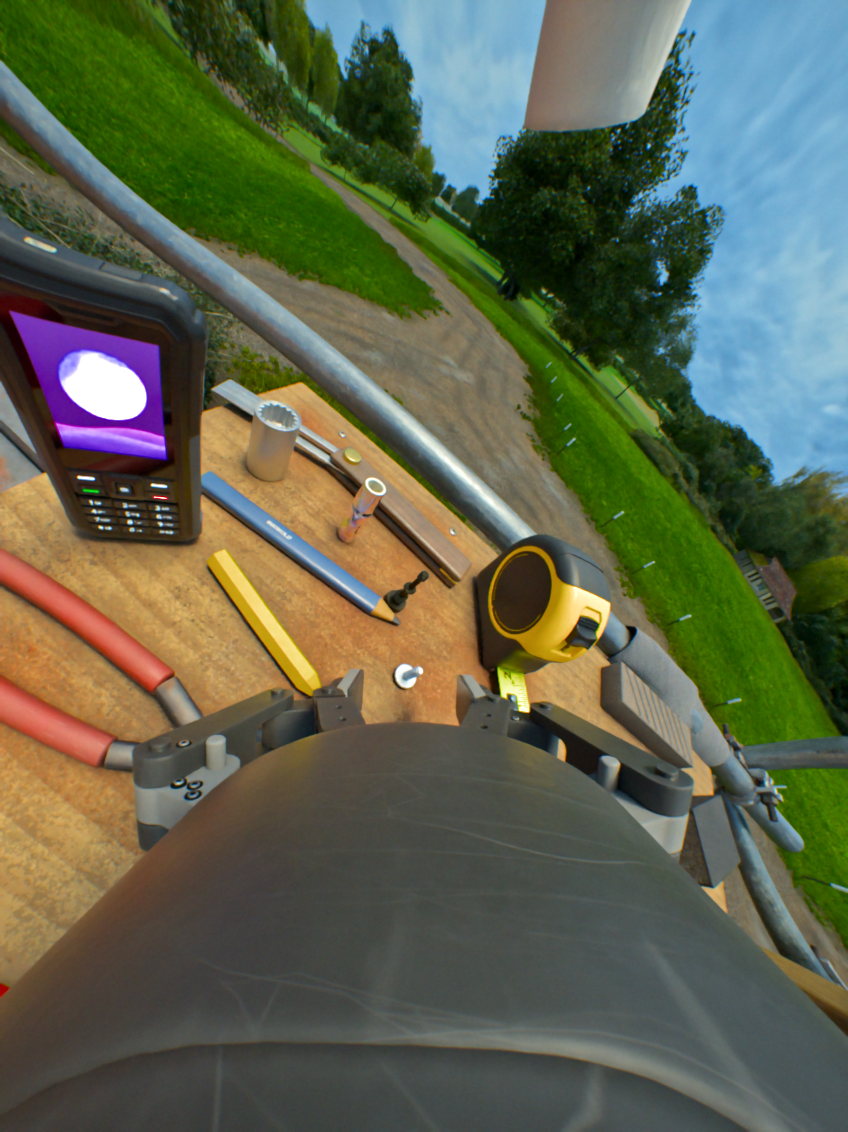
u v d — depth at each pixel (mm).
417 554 260
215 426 222
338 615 202
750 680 12468
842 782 18072
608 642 410
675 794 59
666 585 11004
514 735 110
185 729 80
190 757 71
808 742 424
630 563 9441
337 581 205
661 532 14475
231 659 160
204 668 152
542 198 22569
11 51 6387
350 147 30919
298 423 199
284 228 9667
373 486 201
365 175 33215
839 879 8406
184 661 149
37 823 96
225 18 20659
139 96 9778
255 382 4925
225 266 335
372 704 187
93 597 140
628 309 27180
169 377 92
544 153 20999
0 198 2180
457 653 236
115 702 127
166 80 13061
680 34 19081
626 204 23965
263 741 110
